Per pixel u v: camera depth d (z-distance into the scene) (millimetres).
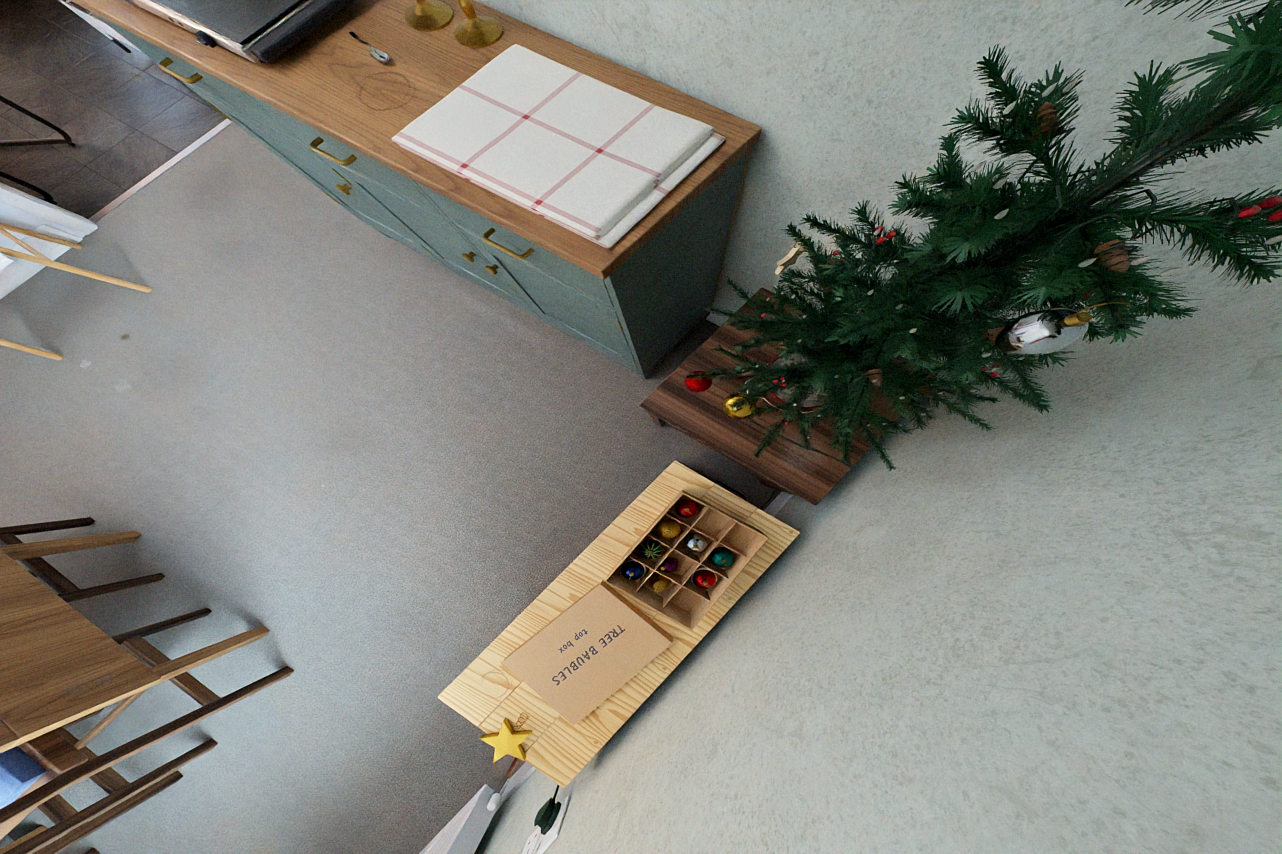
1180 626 267
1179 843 202
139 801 1069
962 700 340
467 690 776
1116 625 296
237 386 1395
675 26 523
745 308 914
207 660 1075
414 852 1107
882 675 425
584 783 771
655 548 764
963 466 611
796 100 529
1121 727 251
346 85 612
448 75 609
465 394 1364
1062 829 237
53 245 1490
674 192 557
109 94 1669
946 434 734
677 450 1304
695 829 460
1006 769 280
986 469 561
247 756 1167
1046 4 340
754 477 1279
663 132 561
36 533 1315
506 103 584
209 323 1447
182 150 1601
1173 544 308
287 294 1460
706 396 876
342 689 1194
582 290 728
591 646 757
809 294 562
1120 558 330
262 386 1392
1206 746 219
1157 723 241
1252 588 254
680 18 510
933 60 415
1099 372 535
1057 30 350
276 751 1167
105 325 1458
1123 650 281
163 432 1370
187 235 1522
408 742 1161
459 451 1326
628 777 663
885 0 392
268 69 622
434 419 1350
